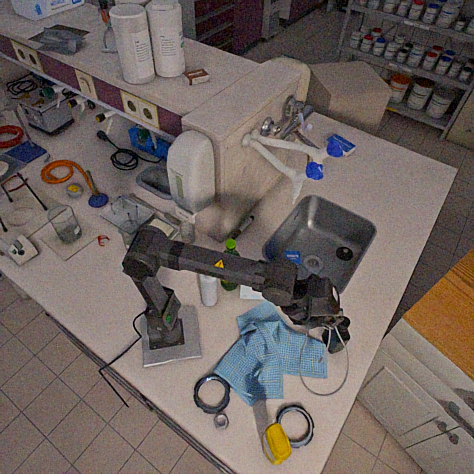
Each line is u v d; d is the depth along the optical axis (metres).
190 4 3.186
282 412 0.914
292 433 0.895
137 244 0.698
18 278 1.152
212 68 1.152
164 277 1.175
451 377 1.193
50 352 1.898
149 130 1.244
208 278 1.001
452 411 1.220
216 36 3.597
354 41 3.189
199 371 0.986
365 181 1.509
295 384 0.972
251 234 1.303
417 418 1.460
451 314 1.248
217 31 3.567
